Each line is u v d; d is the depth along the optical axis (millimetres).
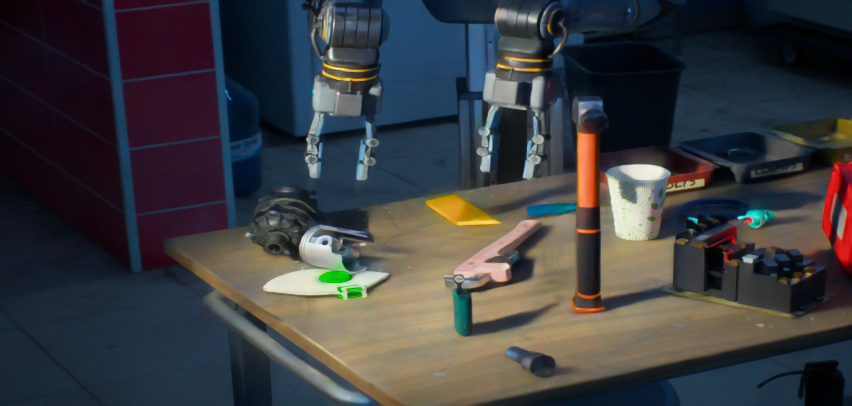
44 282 4587
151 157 4545
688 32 6963
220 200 4667
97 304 4437
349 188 5257
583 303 2337
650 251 2550
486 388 2125
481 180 3246
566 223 2669
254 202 5154
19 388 3976
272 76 5684
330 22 2320
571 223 2669
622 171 2609
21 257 4765
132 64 4437
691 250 2352
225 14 5881
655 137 5254
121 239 4664
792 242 2572
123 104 4462
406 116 5782
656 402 3308
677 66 5242
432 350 2235
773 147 2937
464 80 3259
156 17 4420
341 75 2350
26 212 5113
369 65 2357
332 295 2416
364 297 2407
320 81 2363
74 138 4795
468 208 2722
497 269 2436
